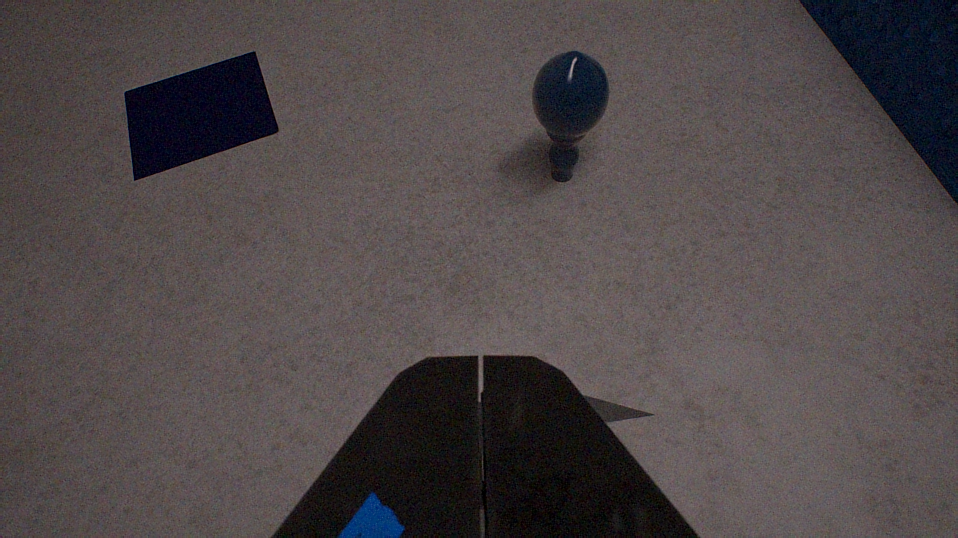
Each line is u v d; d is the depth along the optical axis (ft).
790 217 1.145
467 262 1.141
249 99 1.419
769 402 0.963
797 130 1.257
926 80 1.144
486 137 1.306
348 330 1.082
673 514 0.245
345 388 1.024
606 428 0.293
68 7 1.669
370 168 1.282
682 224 1.153
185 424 1.010
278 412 1.010
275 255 1.180
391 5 1.575
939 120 1.139
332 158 1.304
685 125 1.286
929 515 0.863
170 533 0.920
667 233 1.145
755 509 0.882
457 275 1.127
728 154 1.236
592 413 0.303
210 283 1.155
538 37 1.468
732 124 1.278
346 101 1.395
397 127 1.340
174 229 1.231
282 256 1.177
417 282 1.125
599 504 0.249
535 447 0.280
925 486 0.883
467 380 0.328
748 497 0.892
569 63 0.952
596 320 1.060
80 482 0.970
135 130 1.390
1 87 1.507
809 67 1.352
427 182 1.251
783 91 1.319
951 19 1.061
